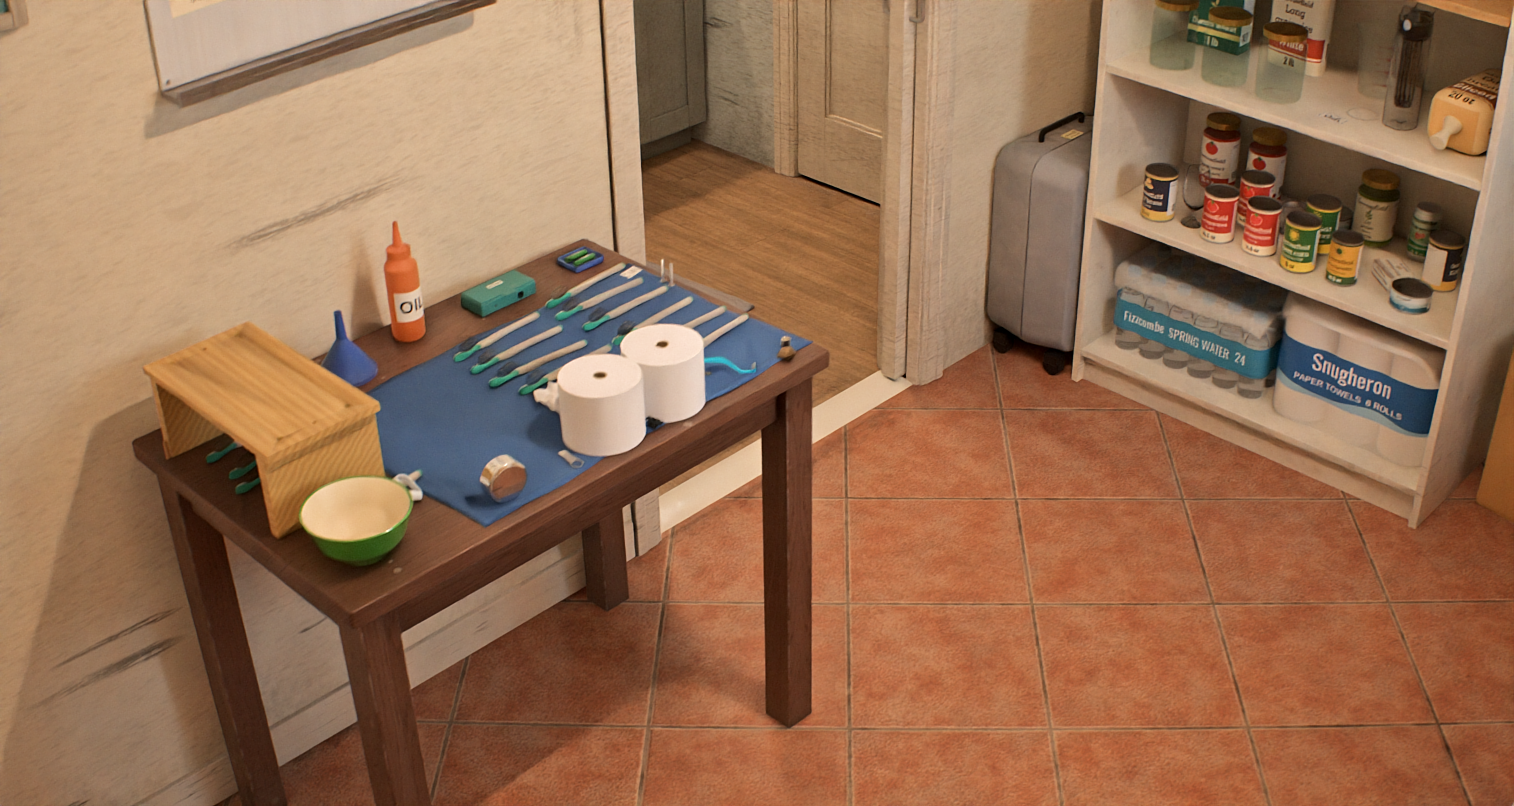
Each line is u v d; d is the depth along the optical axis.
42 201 2.272
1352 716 3.057
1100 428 3.889
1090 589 3.392
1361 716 3.056
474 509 2.338
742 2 4.920
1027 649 3.240
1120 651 3.229
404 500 2.260
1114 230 3.927
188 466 2.435
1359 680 3.140
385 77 2.626
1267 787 2.911
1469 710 3.058
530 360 2.677
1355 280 3.514
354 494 2.288
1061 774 2.953
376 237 2.731
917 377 4.044
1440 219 3.549
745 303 4.384
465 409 2.558
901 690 3.147
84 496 2.496
